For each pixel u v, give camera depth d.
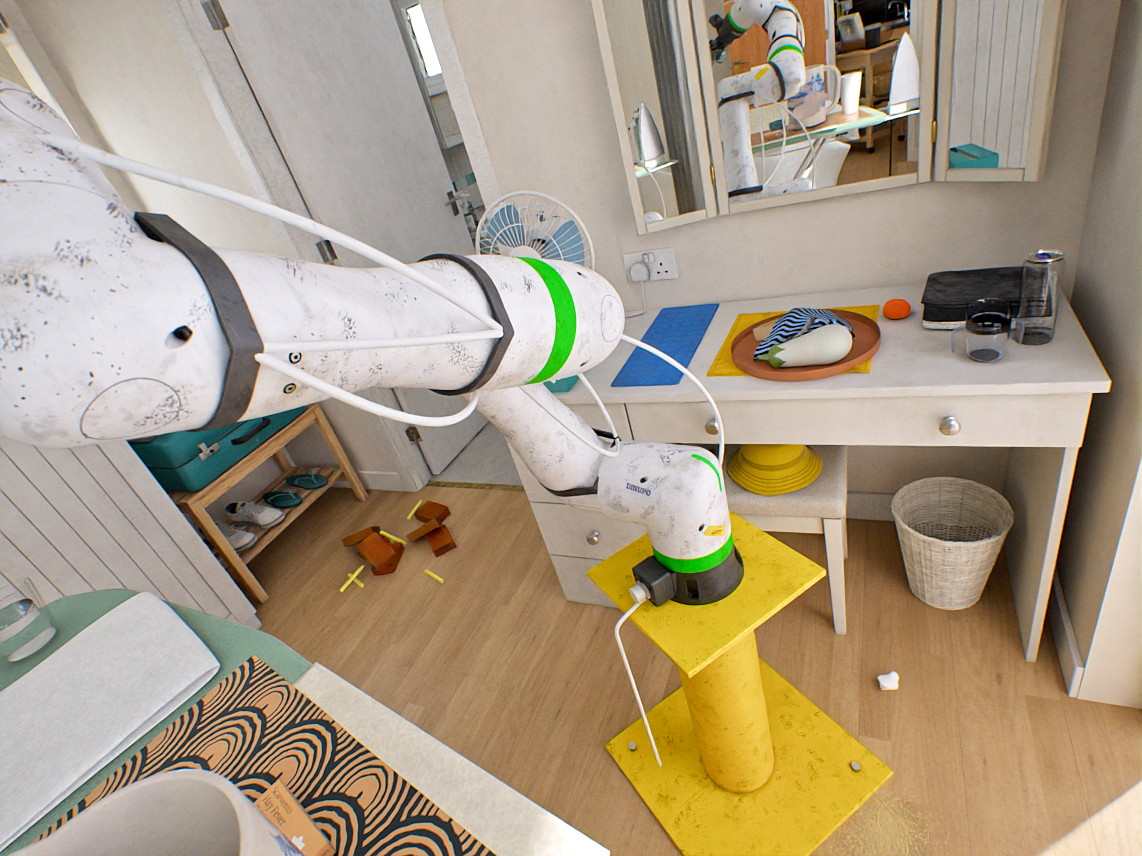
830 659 1.504
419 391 2.617
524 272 0.531
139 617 0.805
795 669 1.506
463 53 1.540
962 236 1.353
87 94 2.105
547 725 1.554
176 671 0.702
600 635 1.752
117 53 1.956
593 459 0.970
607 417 0.949
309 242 2.155
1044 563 1.221
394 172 2.462
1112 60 1.100
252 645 0.732
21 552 1.554
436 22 1.508
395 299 0.423
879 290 1.447
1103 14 1.079
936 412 1.110
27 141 0.311
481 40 1.506
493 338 0.489
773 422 1.252
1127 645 1.167
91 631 0.804
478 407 0.830
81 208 0.301
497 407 0.824
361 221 2.320
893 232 1.400
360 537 2.369
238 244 2.241
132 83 2.002
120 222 0.316
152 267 0.300
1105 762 1.176
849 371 1.173
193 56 1.835
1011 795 1.171
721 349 1.400
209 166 2.079
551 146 1.590
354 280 0.405
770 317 1.428
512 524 2.302
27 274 0.267
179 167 2.135
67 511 1.638
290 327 0.348
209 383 0.319
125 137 2.152
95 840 0.321
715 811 1.270
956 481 1.537
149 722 0.665
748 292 1.611
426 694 1.736
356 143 2.291
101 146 2.218
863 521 1.857
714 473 0.904
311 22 2.109
